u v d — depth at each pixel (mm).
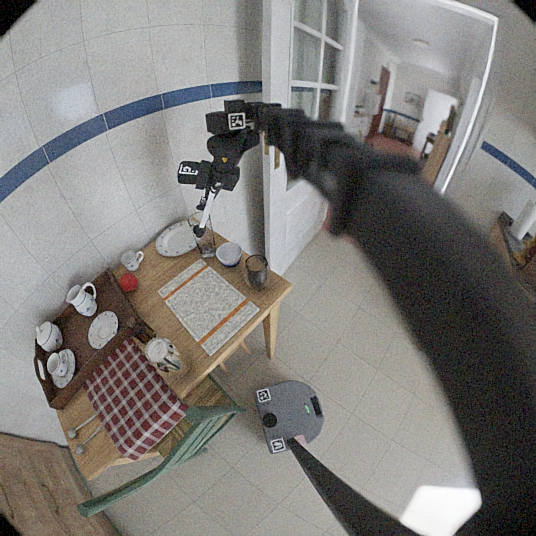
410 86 3680
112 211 546
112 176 484
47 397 286
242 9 356
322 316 1375
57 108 224
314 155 131
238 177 414
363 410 981
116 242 615
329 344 1250
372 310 1401
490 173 682
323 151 120
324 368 1154
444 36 948
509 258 564
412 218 69
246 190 1038
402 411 948
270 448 757
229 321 532
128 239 653
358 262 1689
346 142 117
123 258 612
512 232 647
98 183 456
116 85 316
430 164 2473
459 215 70
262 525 571
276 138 200
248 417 973
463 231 62
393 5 781
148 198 639
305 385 952
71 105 252
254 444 878
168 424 367
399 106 4363
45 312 445
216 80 538
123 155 475
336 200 111
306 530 546
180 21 285
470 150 701
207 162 380
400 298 85
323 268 1639
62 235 425
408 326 81
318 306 1423
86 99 276
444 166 2054
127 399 377
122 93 347
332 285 1536
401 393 1020
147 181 599
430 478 635
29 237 324
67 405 327
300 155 161
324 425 943
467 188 850
